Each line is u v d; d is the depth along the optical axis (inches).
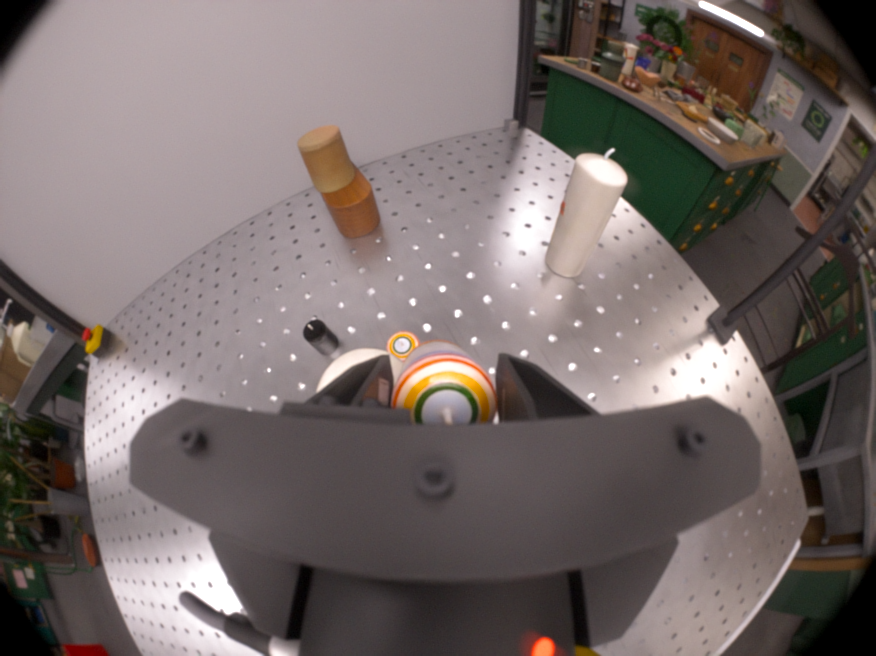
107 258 15.34
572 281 16.57
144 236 17.01
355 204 17.18
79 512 27.02
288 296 17.90
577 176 11.27
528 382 3.71
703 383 12.56
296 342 16.22
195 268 20.83
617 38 108.55
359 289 17.57
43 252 8.77
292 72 14.27
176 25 6.12
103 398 15.24
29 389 14.23
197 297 19.05
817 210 72.31
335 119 19.35
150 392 15.29
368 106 19.60
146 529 10.10
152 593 7.36
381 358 4.02
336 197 17.66
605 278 16.48
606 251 17.50
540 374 3.44
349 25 12.80
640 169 37.66
